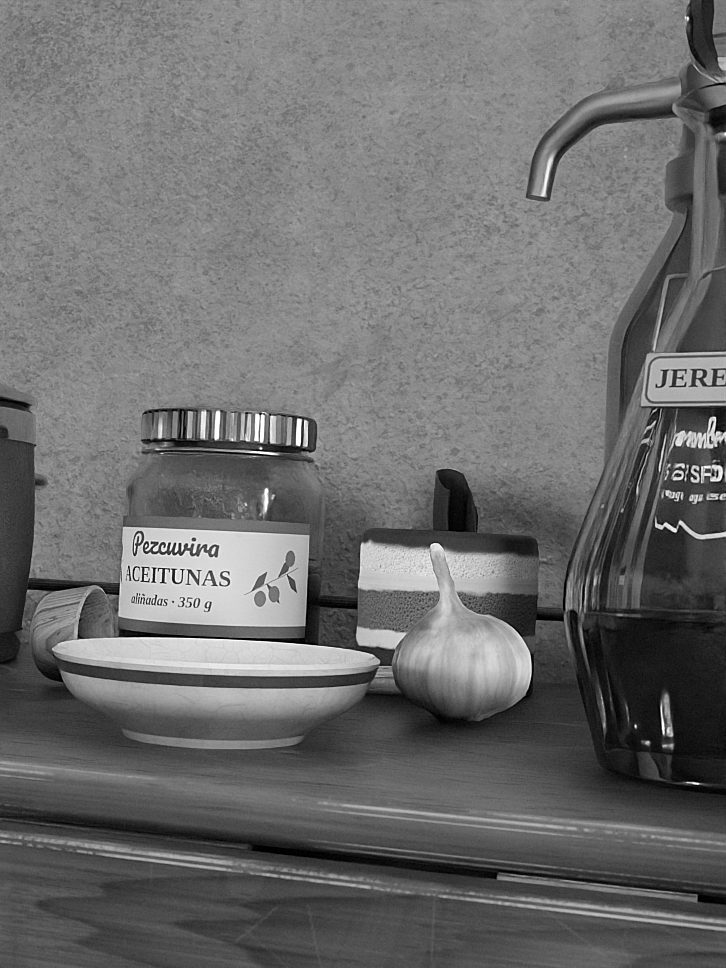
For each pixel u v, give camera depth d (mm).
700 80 614
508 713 602
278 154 904
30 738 466
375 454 874
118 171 939
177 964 378
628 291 832
